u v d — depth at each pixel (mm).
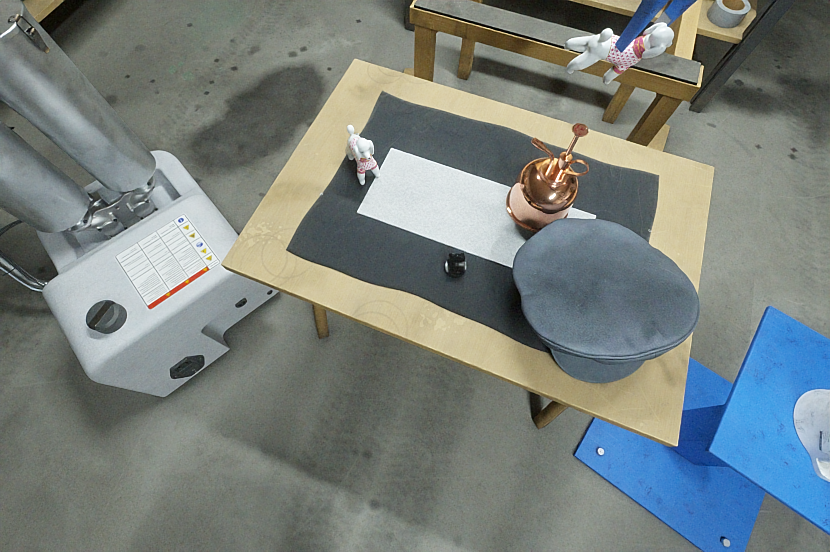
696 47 1779
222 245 976
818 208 1457
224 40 1763
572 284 619
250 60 1717
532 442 1139
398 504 1076
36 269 1330
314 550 1033
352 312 697
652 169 823
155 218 995
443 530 1054
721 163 1531
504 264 731
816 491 698
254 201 1442
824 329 1279
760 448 724
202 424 1148
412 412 1167
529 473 1108
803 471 710
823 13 1878
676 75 867
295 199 785
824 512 686
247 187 1465
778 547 1047
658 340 556
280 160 1514
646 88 908
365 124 861
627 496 1089
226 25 1801
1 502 1067
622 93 1477
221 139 1550
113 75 1674
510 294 712
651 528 1061
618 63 551
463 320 693
